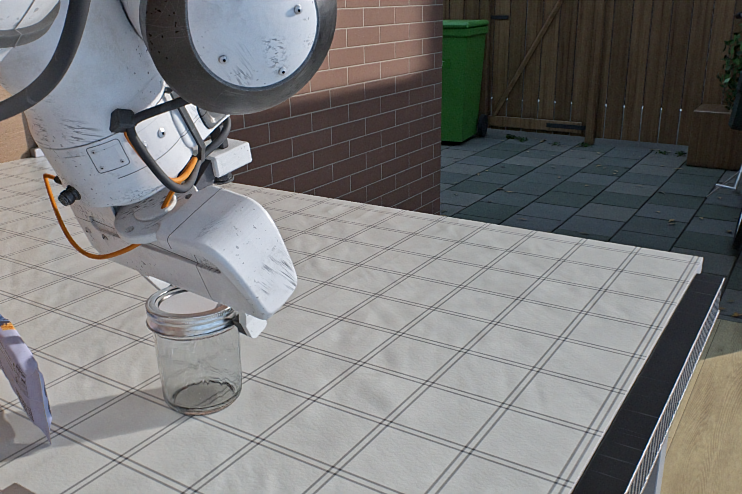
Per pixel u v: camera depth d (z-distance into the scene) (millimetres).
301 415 560
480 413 559
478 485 477
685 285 794
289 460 506
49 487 482
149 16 341
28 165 1431
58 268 876
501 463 499
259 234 465
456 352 654
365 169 2744
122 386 606
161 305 556
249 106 380
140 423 553
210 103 374
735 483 1872
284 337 689
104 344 681
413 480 483
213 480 486
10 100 228
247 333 544
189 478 489
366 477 487
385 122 2812
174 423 552
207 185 527
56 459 511
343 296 781
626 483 481
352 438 530
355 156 2671
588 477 487
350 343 675
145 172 447
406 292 788
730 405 2224
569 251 904
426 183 3190
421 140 3086
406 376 615
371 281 820
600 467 497
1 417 564
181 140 466
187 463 505
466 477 485
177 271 516
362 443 524
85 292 803
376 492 472
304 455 511
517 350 656
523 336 683
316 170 2479
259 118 2188
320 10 362
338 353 656
